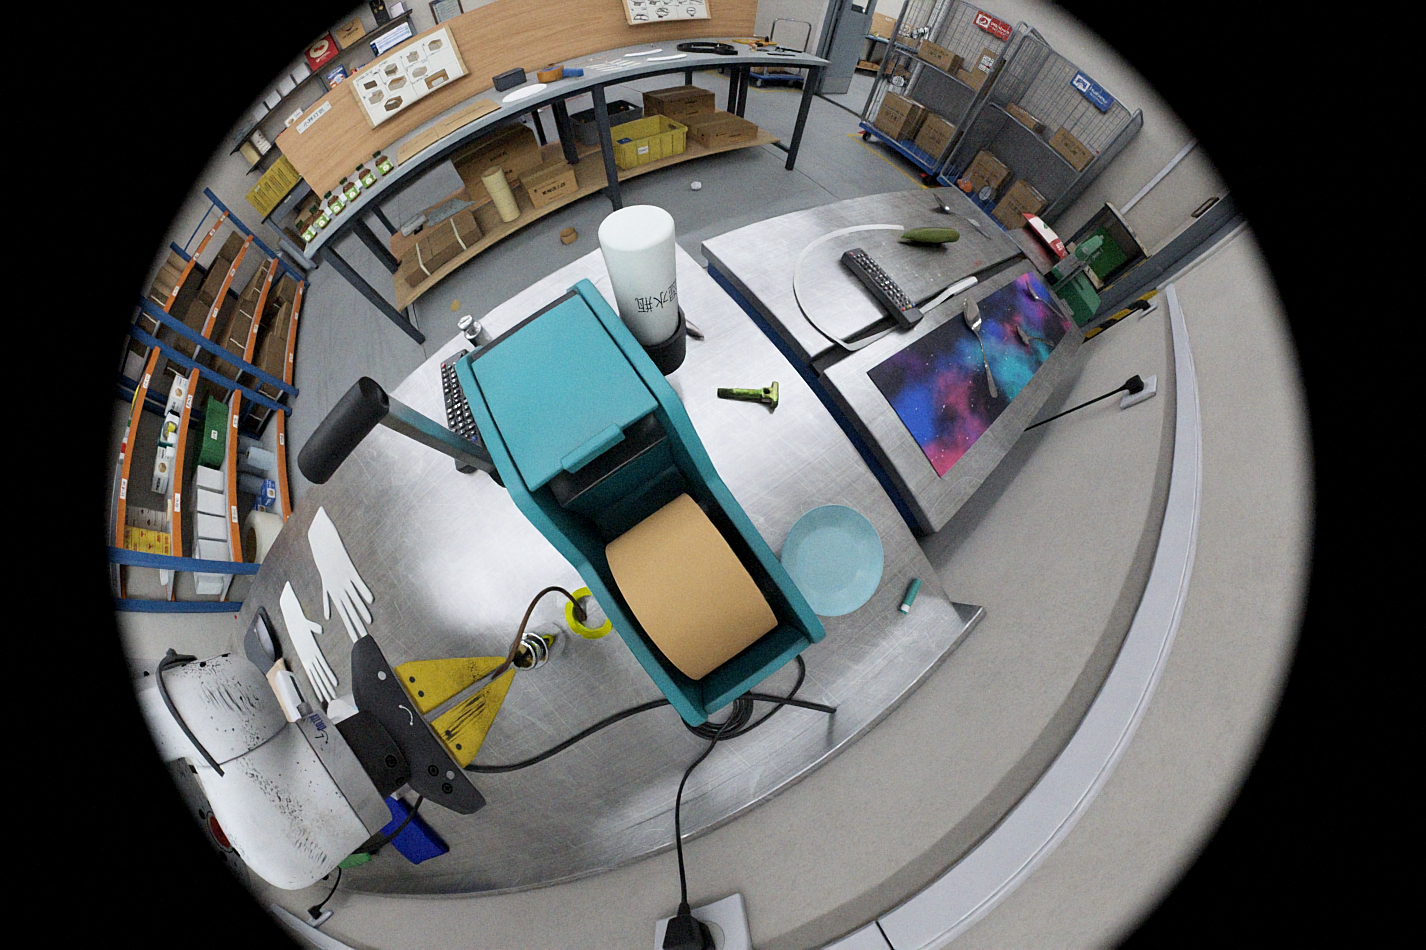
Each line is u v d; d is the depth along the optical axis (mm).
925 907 75
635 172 1258
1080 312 577
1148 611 108
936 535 599
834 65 1534
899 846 139
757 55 683
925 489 424
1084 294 547
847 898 119
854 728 283
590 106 1668
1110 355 481
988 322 487
